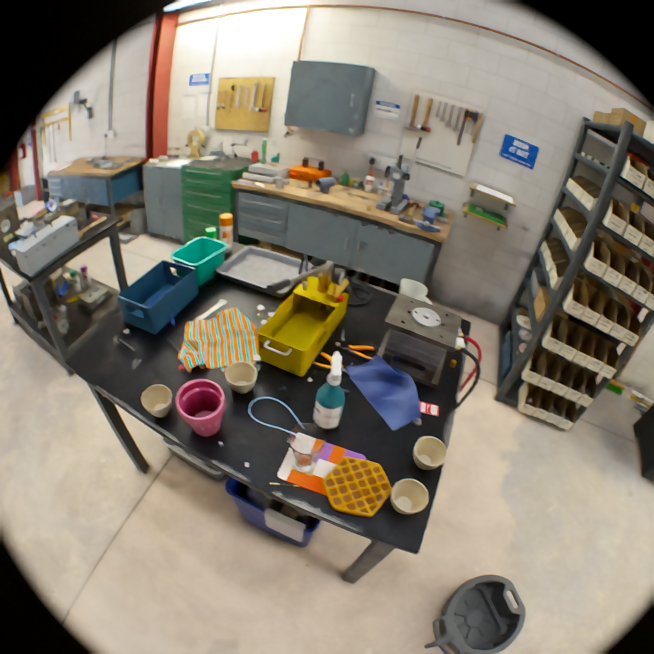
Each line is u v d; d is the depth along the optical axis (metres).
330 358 1.270
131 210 3.699
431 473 1.008
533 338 2.075
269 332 1.243
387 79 2.143
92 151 3.461
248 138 2.854
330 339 1.361
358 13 1.769
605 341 1.993
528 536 1.721
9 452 1.408
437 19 1.636
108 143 3.305
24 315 1.998
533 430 2.335
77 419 1.765
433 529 1.729
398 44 1.897
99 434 1.744
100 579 1.147
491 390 2.567
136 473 1.645
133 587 1.188
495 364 2.794
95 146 3.389
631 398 2.807
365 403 1.166
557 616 1.316
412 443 1.079
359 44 1.981
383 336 1.423
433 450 1.035
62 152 3.623
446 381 1.298
